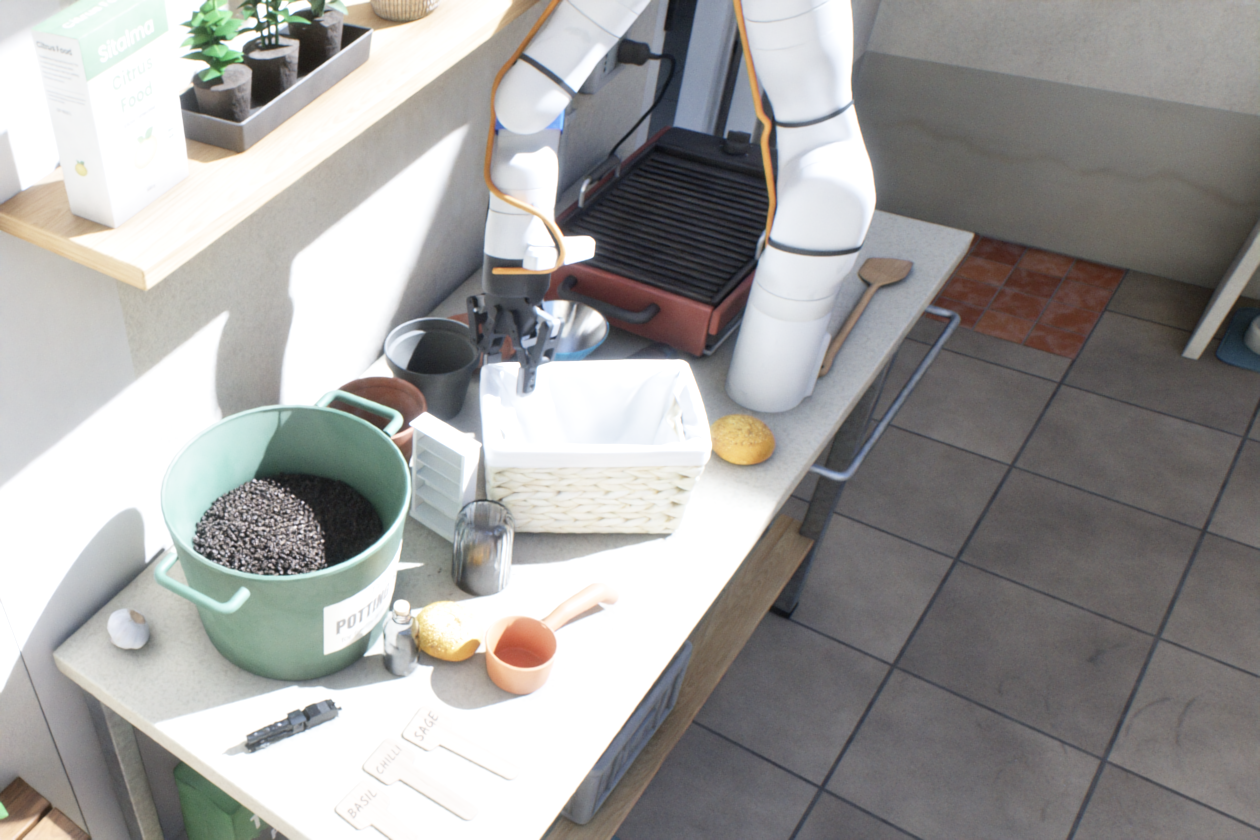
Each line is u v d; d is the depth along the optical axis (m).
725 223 1.556
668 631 1.208
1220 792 1.841
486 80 1.528
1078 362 2.566
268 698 1.225
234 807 1.455
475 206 1.659
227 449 1.273
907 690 2.054
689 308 1.445
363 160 1.390
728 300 1.434
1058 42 2.591
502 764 1.124
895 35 2.808
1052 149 2.723
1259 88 2.400
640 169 1.690
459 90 1.488
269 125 0.997
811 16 1.100
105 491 1.285
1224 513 2.220
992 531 2.273
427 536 1.355
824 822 1.906
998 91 2.728
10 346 1.077
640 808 1.973
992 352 2.630
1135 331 2.608
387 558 1.131
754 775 1.984
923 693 2.045
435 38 1.091
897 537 2.298
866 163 1.219
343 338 1.536
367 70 1.065
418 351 1.517
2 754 1.354
